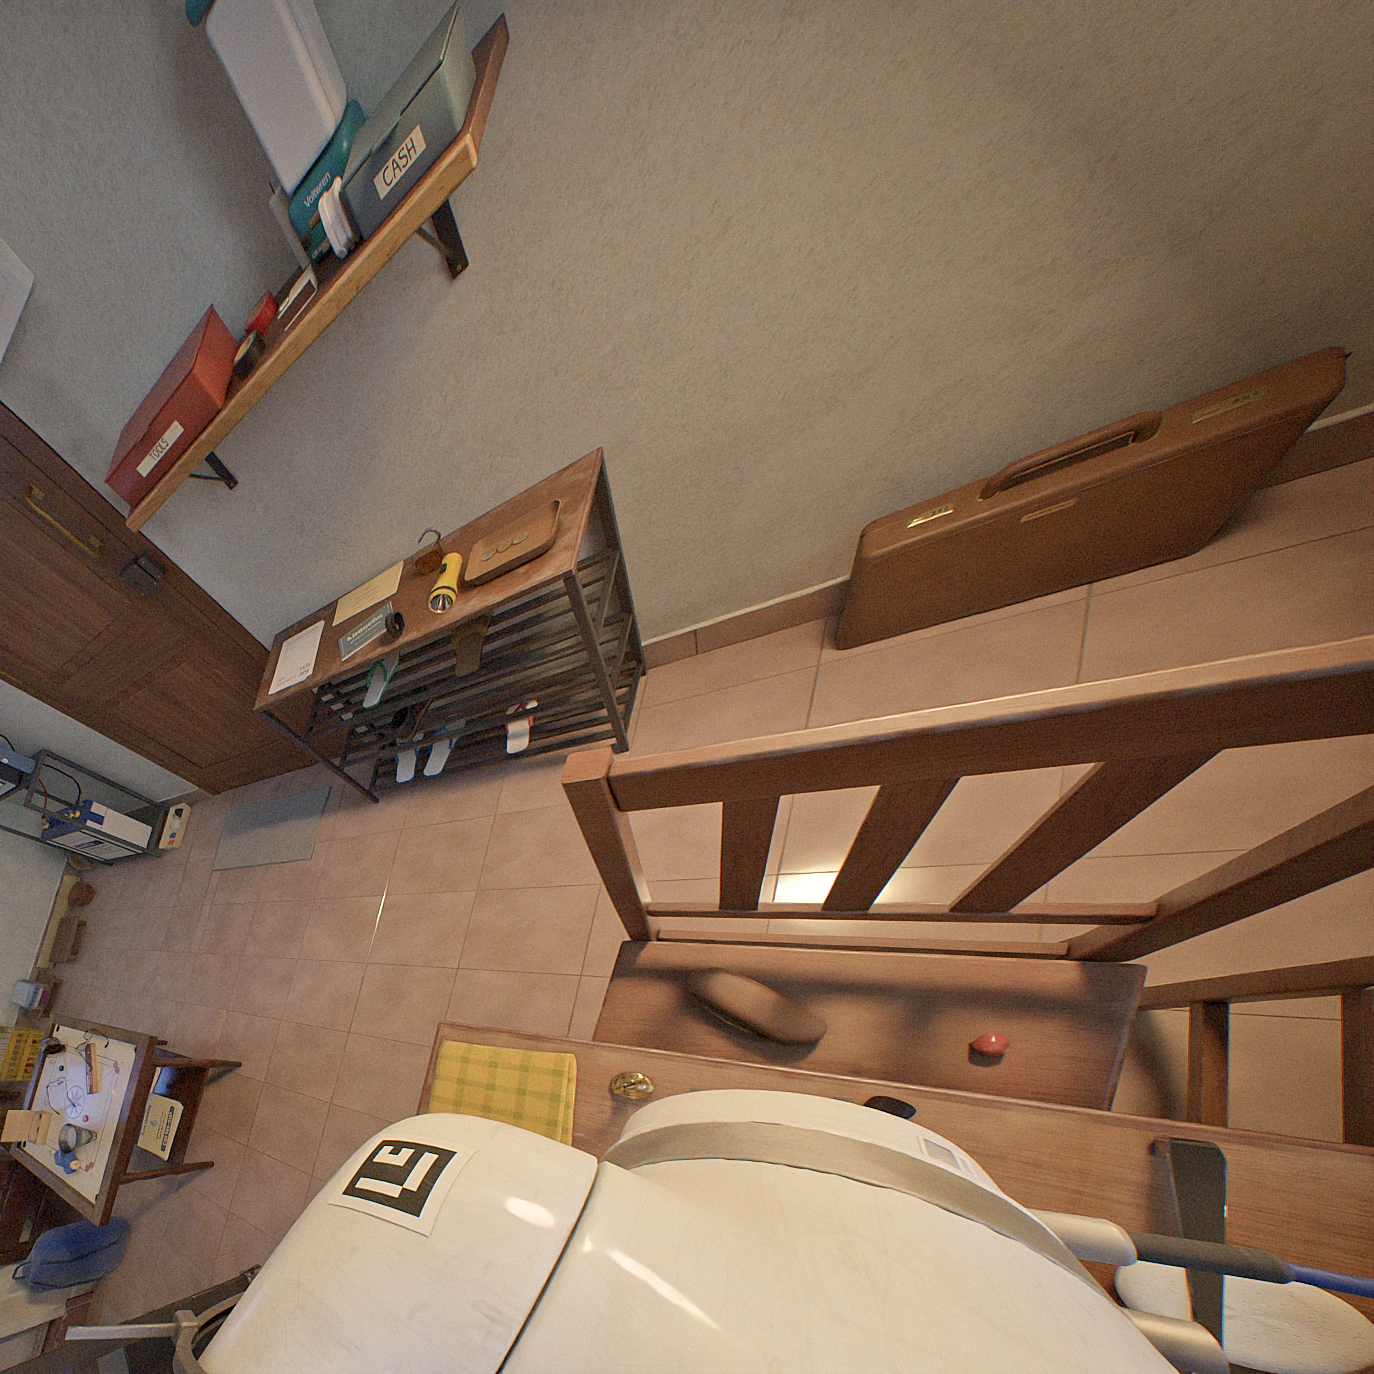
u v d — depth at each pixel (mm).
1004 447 741
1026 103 488
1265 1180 274
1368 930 616
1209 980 560
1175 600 766
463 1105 567
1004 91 484
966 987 537
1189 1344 76
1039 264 579
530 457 846
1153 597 780
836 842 951
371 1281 76
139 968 2554
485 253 634
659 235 599
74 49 537
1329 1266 258
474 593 909
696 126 527
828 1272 68
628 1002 739
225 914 2181
